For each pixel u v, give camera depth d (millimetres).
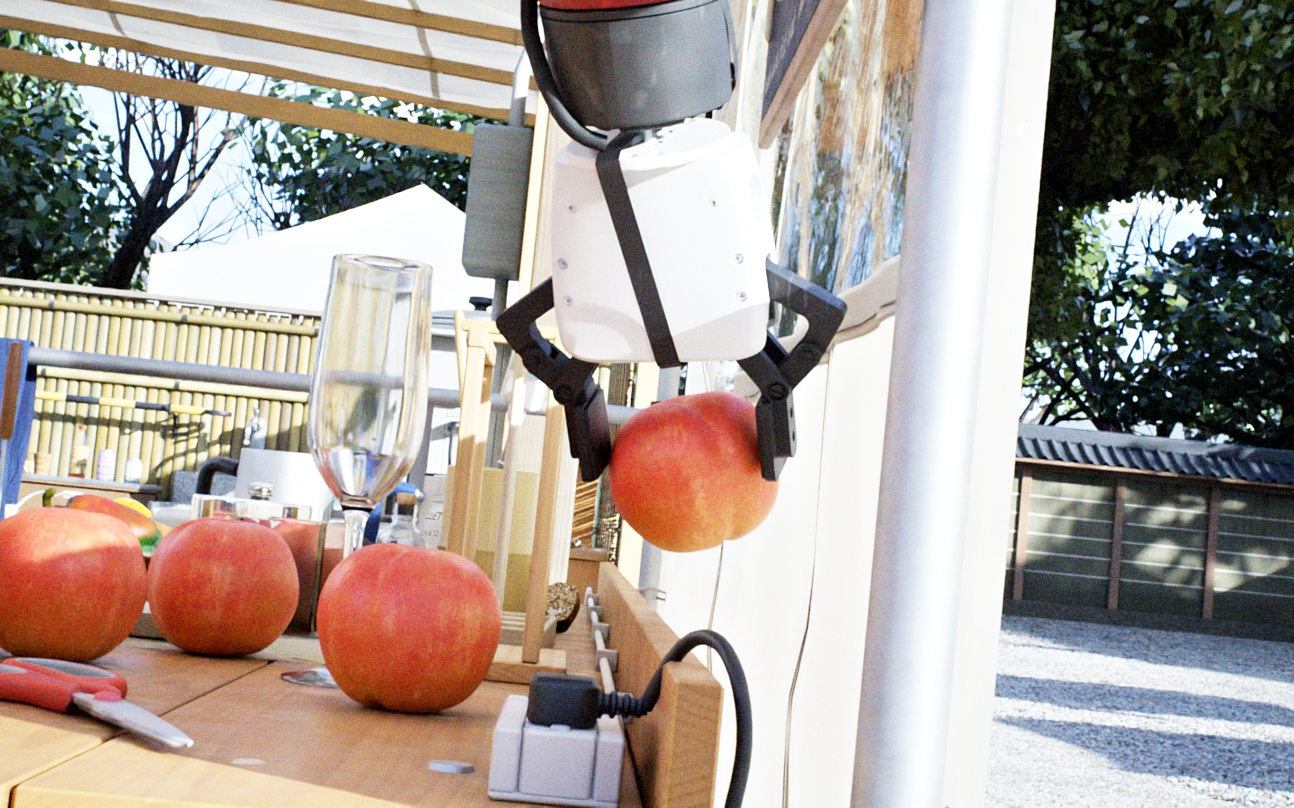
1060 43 23845
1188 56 23810
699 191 900
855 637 1008
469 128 38274
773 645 1325
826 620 1054
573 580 3340
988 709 548
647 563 2347
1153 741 10822
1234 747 11020
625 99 875
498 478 1534
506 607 1535
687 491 956
